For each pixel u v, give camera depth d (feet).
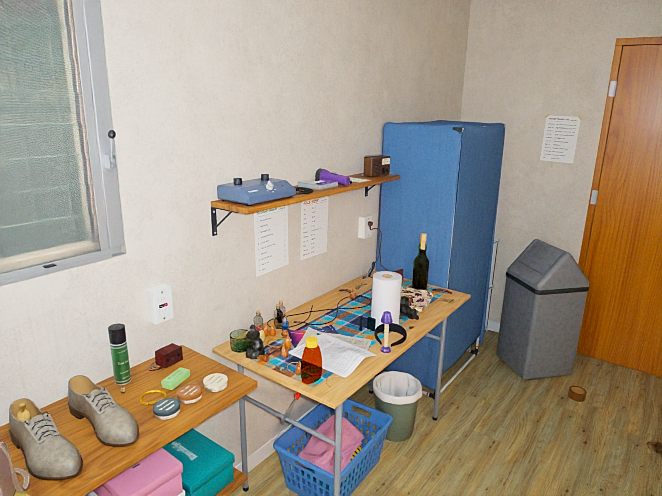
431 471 7.495
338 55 7.339
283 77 6.475
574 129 10.144
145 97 4.920
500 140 9.503
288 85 6.581
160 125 5.119
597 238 10.341
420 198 8.548
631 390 9.729
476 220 9.224
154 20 4.839
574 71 9.907
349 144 8.014
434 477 7.374
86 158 4.805
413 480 7.309
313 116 7.131
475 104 11.274
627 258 10.078
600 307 10.607
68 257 4.620
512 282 10.227
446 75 10.506
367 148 8.481
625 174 9.767
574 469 7.571
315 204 7.565
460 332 9.679
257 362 5.900
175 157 5.344
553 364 10.019
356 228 8.678
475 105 11.279
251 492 7.024
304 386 5.426
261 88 6.191
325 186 6.953
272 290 7.113
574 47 9.810
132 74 4.761
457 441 8.179
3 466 3.449
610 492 7.116
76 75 4.602
